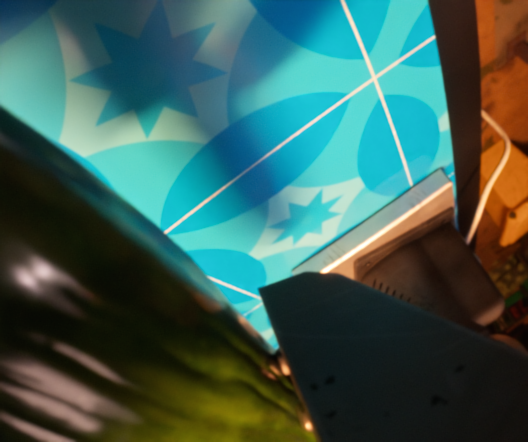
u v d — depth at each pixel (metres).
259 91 0.150
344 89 0.167
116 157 0.146
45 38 0.099
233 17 0.120
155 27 0.112
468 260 0.270
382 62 0.162
